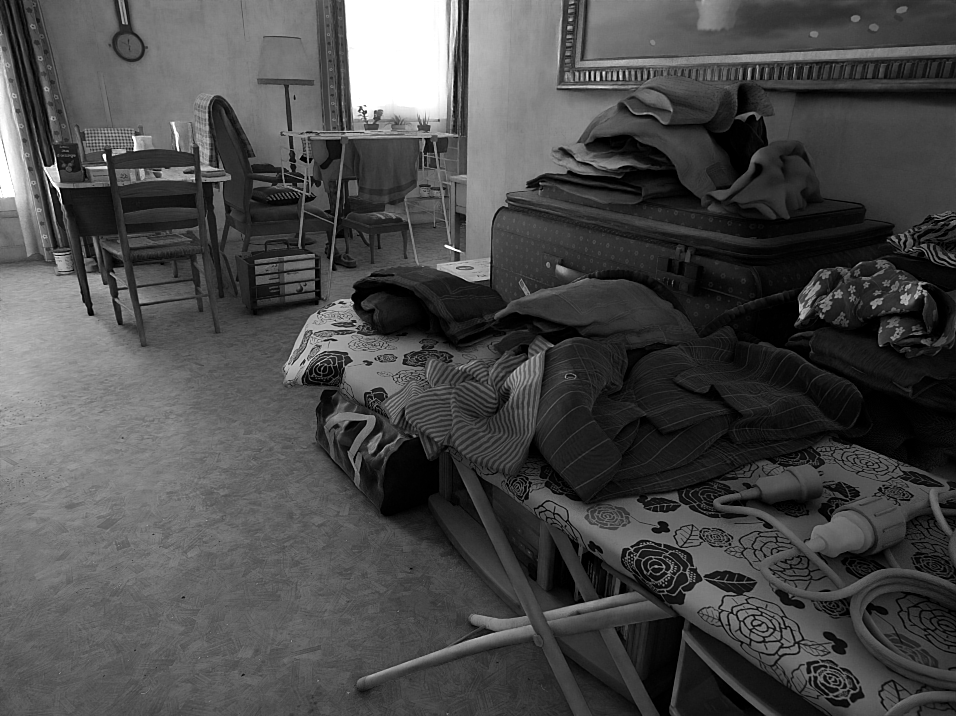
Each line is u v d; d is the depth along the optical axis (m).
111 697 1.372
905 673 0.484
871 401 0.887
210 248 4.170
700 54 1.507
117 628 1.545
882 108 1.243
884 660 0.495
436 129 6.146
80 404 2.617
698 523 0.664
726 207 1.067
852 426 0.858
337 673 1.435
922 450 0.921
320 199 5.744
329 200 5.632
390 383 0.964
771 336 1.054
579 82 1.817
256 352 3.166
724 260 1.056
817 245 1.089
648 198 1.216
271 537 1.863
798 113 1.374
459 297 1.151
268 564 1.758
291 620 1.575
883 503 0.619
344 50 5.279
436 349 1.098
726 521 0.667
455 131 6.117
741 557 0.616
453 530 1.831
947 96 1.156
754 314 1.020
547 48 1.953
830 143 1.332
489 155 2.291
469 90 2.316
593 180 1.377
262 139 5.322
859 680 0.490
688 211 1.140
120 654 1.475
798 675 0.502
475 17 2.210
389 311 1.132
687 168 1.212
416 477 1.971
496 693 1.395
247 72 5.106
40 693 1.380
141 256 3.102
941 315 0.833
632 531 0.648
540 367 0.809
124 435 2.391
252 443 2.354
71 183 3.048
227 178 3.423
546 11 1.927
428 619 1.585
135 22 4.617
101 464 2.207
